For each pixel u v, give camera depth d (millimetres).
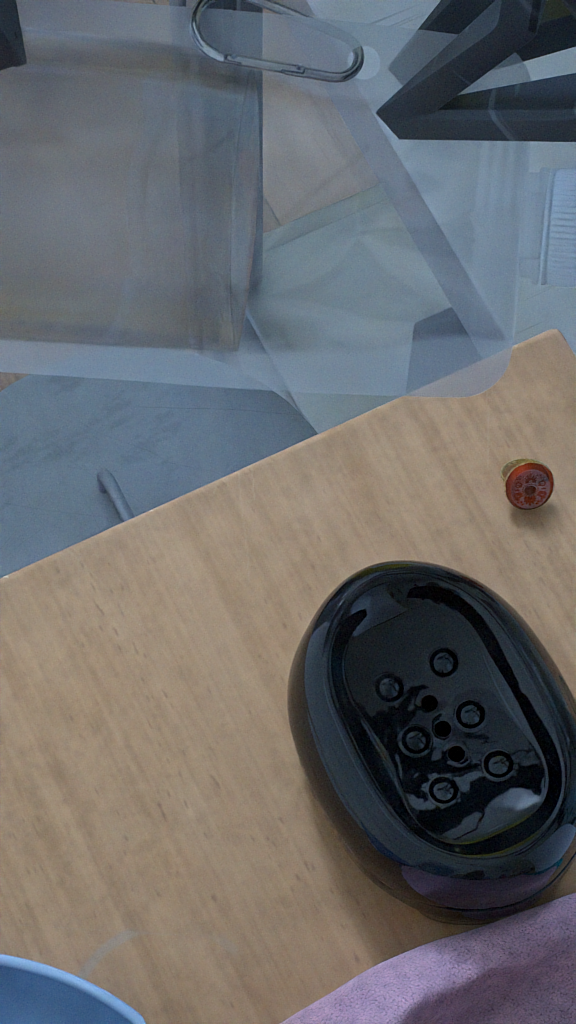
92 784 898
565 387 959
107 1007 847
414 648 876
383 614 875
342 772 854
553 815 841
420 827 849
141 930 878
